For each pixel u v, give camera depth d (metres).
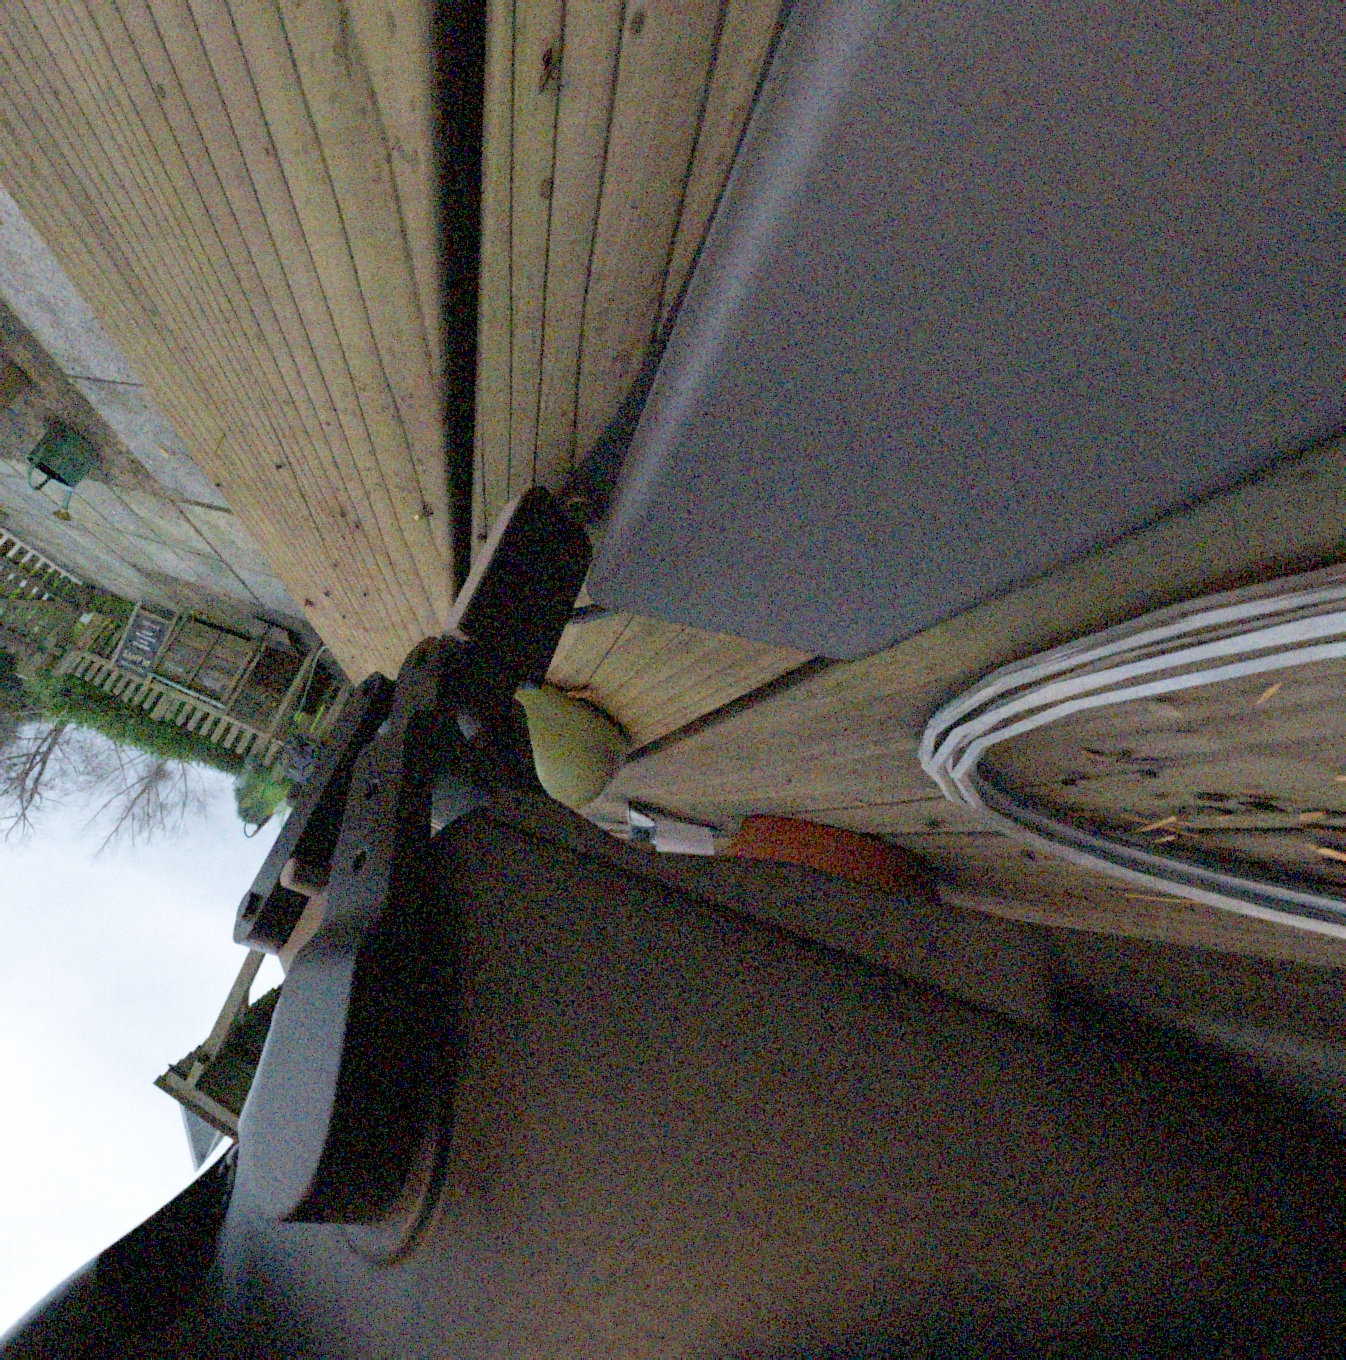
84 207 0.072
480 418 0.078
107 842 22.212
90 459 1.741
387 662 0.233
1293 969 0.155
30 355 1.346
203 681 3.560
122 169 0.064
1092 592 0.062
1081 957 0.206
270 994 2.894
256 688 3.402
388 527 0.119
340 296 0.068
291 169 0.056
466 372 0.079
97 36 0.052
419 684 0.068
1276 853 0.092
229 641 3.678
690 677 0.124
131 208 0.069
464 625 0.070
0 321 1.256
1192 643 0.056
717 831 0.266
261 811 47.852
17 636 4.146
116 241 0.075
